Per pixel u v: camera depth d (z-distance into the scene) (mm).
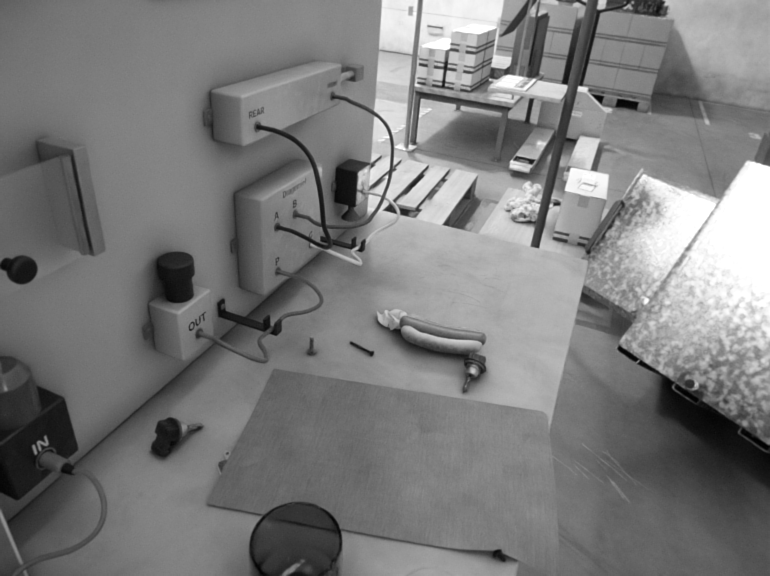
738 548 1577
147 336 670
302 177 837
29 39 447
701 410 2066
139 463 629
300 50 823
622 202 2503
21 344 515
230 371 772
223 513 584
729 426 2003
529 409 752
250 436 673
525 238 2858
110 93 534
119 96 545
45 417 506
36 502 576
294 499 603
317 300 938
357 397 746
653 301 1853
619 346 1897
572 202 2746
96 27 501
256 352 811
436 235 1182
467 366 789
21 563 485
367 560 552
